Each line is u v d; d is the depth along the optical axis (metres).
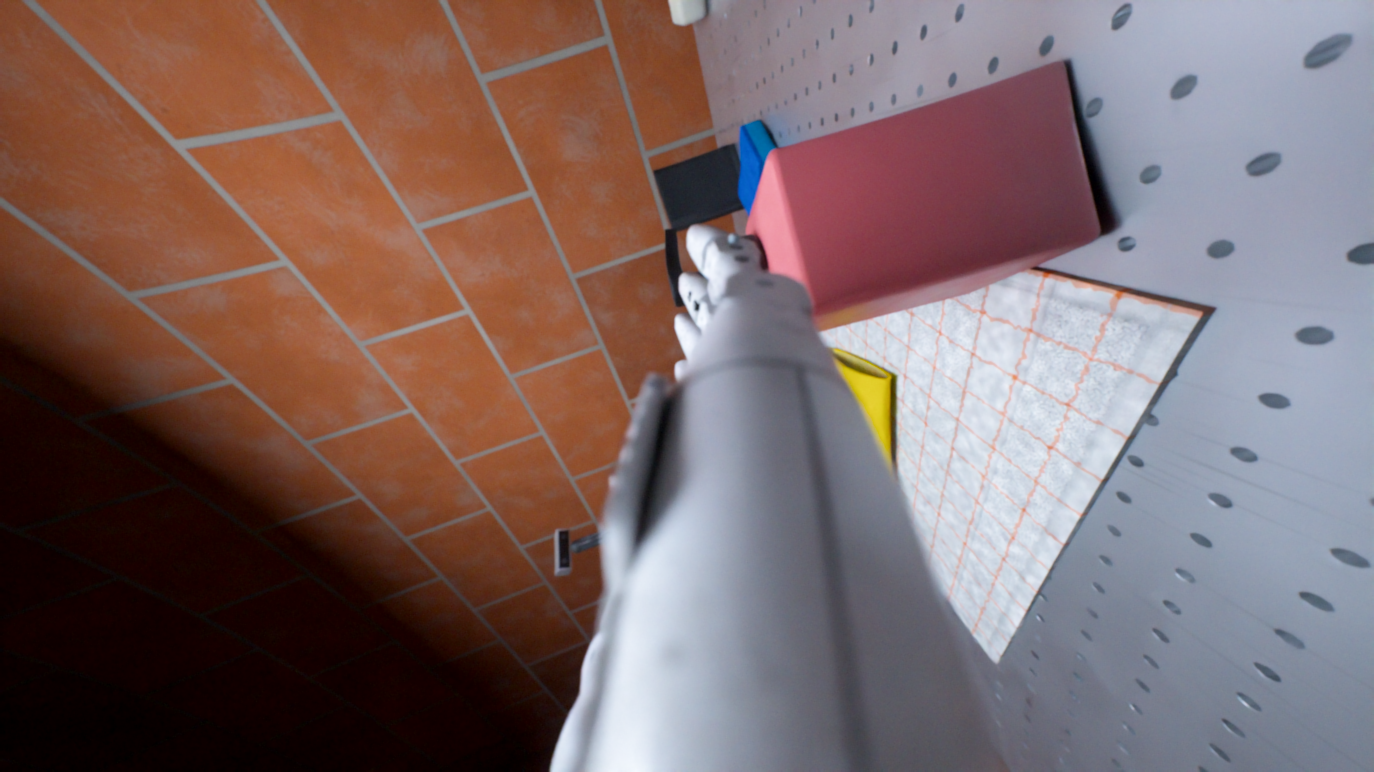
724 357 0.054
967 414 0.305
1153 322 0.181
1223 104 0.152
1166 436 0.196
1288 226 0.148
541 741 1.557
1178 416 0.189
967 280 0.197
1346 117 0.136
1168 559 0.218
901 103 0.275
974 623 0.411
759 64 0.458
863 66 0.299
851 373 0.419
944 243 0.181
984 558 0.352
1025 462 0.269
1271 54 0.143
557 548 0.853
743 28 0.470
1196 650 0.227
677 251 0.213
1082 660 0.301
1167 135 0.165
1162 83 0.163
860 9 0.288
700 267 0.123
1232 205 0.156
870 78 0.296
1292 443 0.165
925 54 0.248
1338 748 0.198
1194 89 0.157
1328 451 0.159
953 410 0.318
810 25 0.347
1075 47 0.182
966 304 0.269
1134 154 0.174
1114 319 0.193
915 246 0.181
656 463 0.050
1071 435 0.232
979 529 0.343
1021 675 0.378
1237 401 0.172
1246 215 0.154
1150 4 0.162
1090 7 0.176
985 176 0.182
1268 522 0.180
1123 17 0.172
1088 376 0.212
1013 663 0.382
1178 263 0.172
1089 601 0.273
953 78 0.239
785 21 0.382
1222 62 0.151
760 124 0.485
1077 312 0.206
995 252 0.181
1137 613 0.246
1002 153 0.183
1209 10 0.151
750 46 0.466
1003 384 0.263
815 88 0.365
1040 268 0.218
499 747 1.521
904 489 0.448
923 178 0.182
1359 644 0.176
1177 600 0.223
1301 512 0.171
